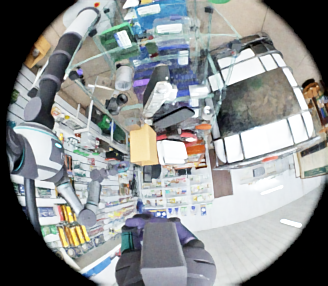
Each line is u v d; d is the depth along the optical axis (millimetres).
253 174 5476
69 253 1025
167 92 288
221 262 2266
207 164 4590
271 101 920
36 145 269
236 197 5341
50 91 391
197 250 61
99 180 643
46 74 375
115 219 2547
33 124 290
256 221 4372
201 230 5095
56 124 1474
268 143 945
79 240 1257
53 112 1296
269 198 5046
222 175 5813
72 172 1637
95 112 2146
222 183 5711
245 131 1037
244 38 1150
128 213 3293
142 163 654
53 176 386
